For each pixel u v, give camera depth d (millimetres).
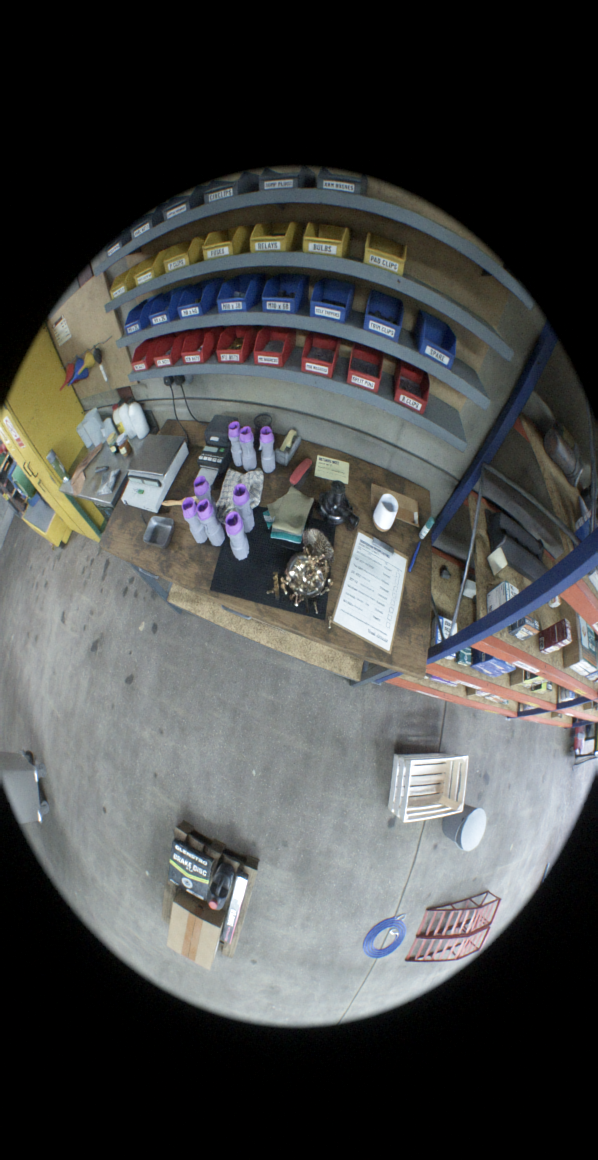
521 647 622
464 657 987
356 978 792
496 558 662
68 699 1385
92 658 1522
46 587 1683
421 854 1181
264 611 765
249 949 916
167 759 1363
